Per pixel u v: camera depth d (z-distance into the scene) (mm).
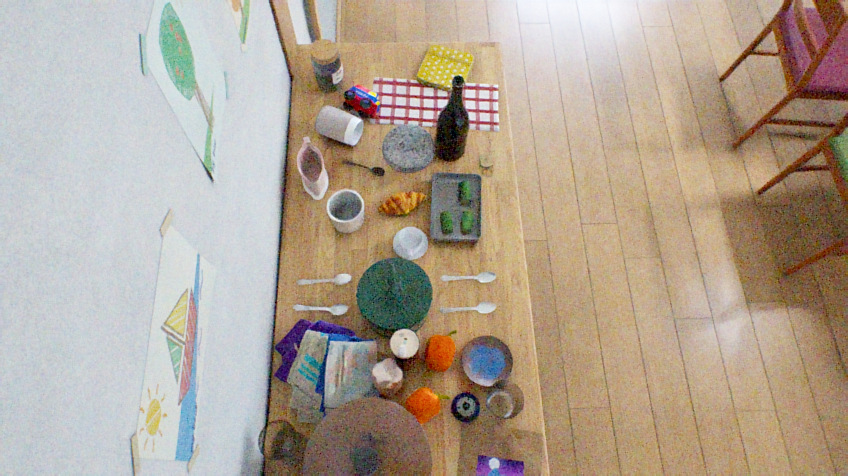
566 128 2758
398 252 1576
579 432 2202
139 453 741
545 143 2722
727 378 2292
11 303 508
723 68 2917
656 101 2829
